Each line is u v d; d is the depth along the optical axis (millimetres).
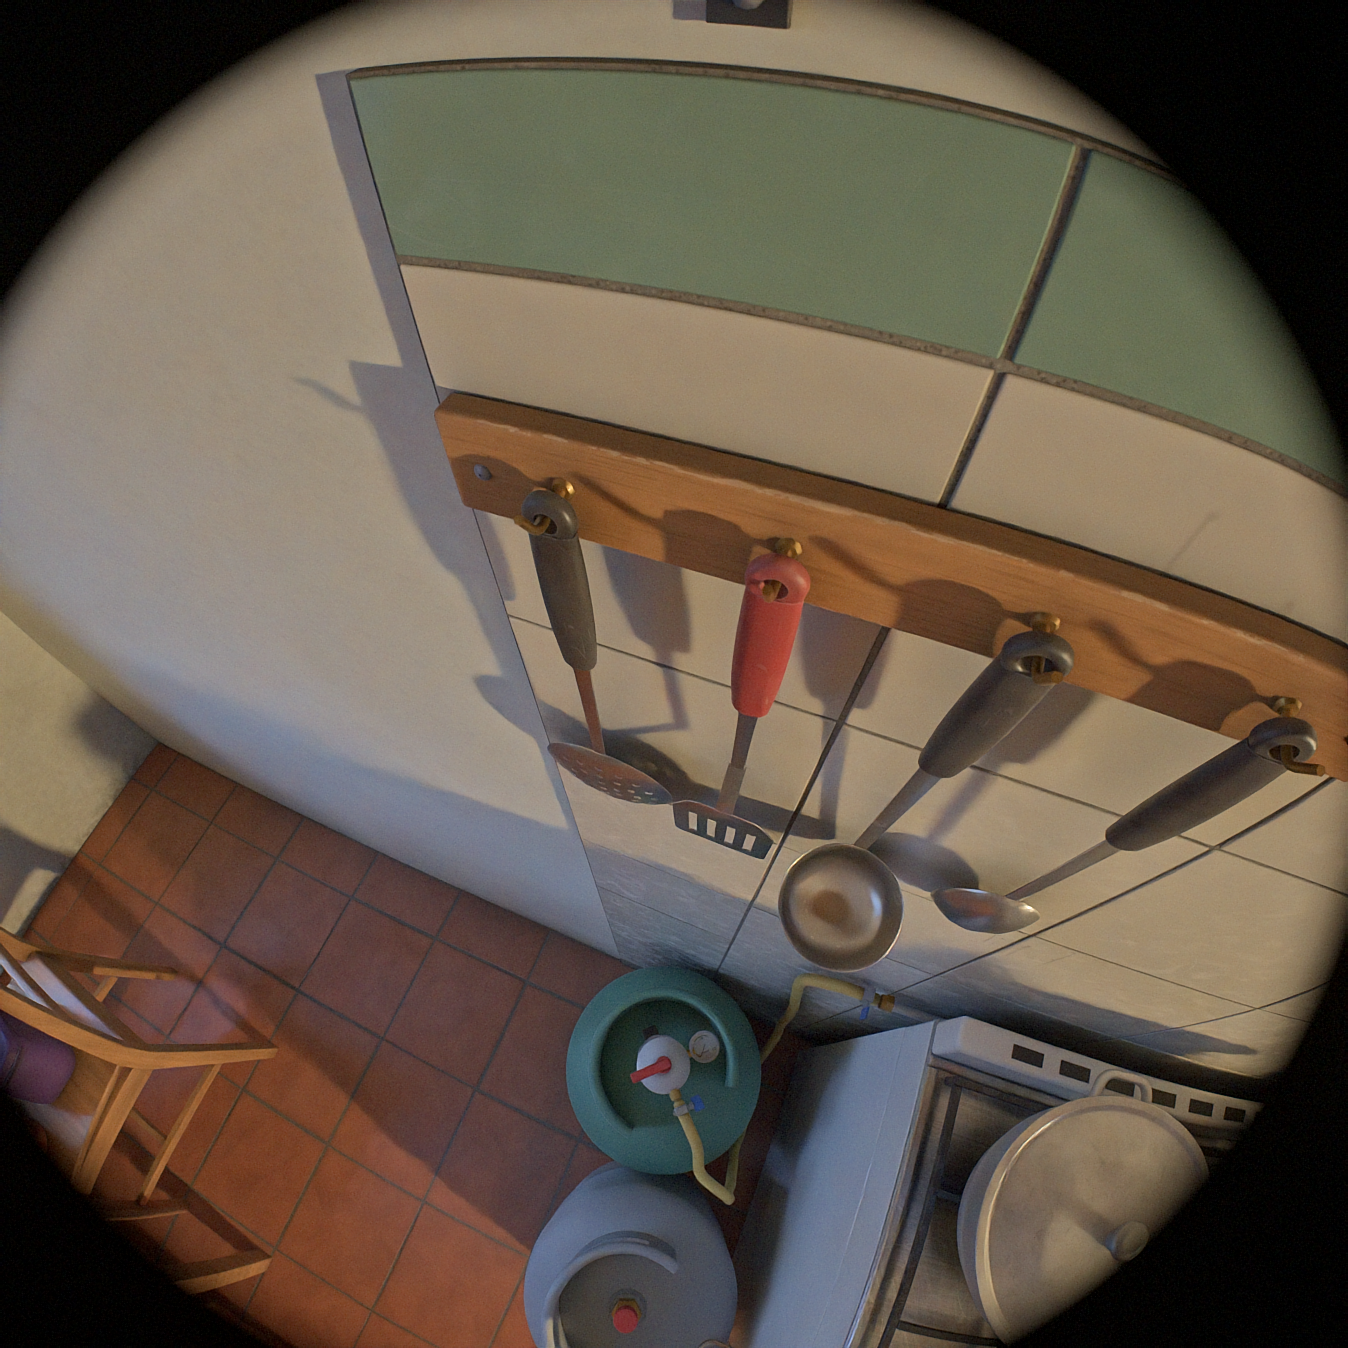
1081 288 140
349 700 675
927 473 201
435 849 1248
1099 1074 513
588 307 200
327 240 222
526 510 243
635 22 135
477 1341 1098
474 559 362
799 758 382
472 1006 1451
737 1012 1010
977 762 315
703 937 894
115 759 1714
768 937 754
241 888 1606
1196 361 140
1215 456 156
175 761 1807
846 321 173
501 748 606
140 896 1595
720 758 423
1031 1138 480
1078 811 313
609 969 1486
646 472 227
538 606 359
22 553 781
